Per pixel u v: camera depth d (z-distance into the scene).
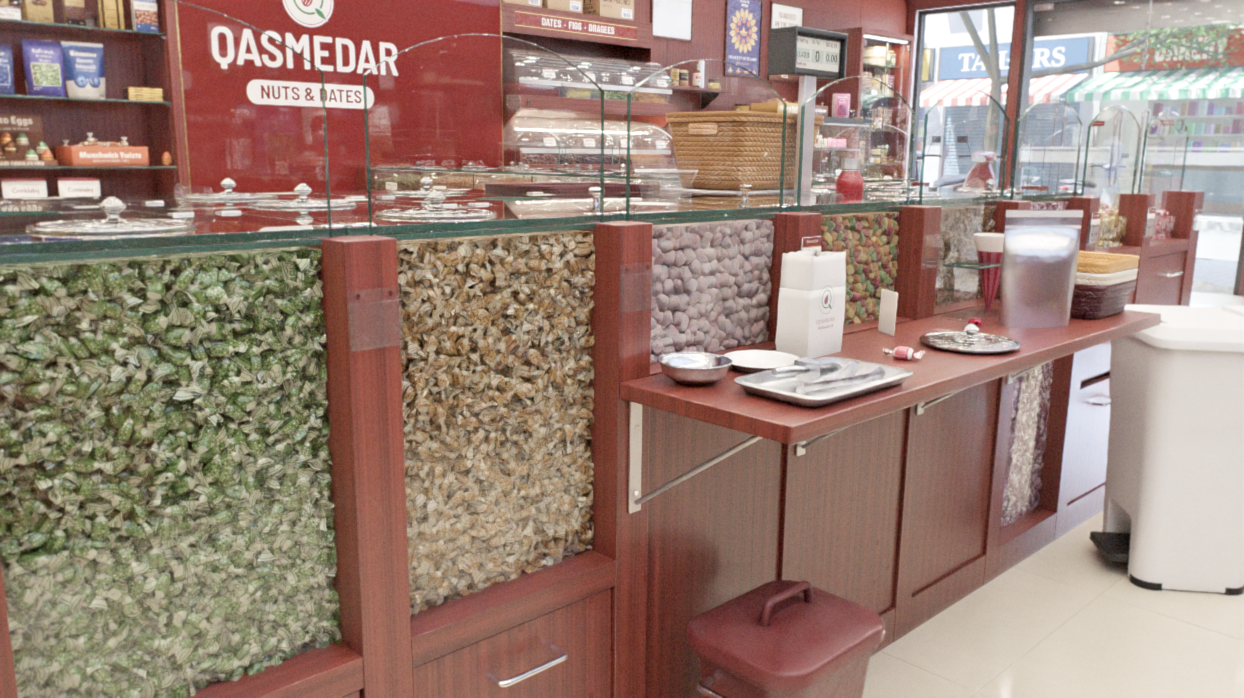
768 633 1.408
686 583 1.549
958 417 2.125
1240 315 2.345
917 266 1.901
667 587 1.517
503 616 1.279
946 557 2.190
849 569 1.899
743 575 1.654
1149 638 2.091
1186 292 3.083
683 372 1.318
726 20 7.288
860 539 1.910
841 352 1.584
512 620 1.291
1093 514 2.800
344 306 1.055
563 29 5.913
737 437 1.583
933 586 2.150
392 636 1.160
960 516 2.208
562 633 1.368
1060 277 1.813
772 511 1.685
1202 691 1.886
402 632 1.169
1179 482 2.259
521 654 1.319
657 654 1.526
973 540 2.276
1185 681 1.921
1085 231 2.449
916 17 8.973
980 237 1.950
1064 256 1.808
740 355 1.499
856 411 1.246
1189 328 2.169
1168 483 2.263
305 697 1.091
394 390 1.109
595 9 6.131
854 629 1.441
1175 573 2.309
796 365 1.373
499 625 1.276
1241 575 2.293
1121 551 2.407
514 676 1.274
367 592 1.126
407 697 1.189
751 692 1.381
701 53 7.174
